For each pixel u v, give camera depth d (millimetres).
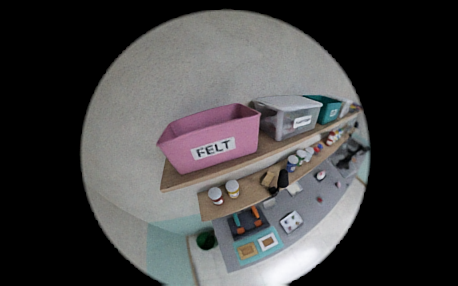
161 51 182
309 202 754
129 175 400
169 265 632
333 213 1049
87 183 294
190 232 1254
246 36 212
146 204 577
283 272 693
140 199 529
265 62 291
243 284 685
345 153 1011
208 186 630
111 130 253
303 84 384
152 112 295
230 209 512
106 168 320
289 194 898
